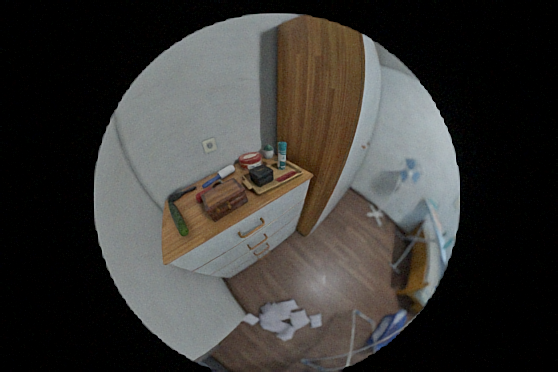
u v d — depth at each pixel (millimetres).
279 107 578
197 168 524
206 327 147
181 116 283
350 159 510
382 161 1059
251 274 873
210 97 320
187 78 154
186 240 291
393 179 991
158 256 230
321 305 606
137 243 133
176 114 255
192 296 264
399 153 744
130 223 127
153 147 250
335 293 674
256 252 756
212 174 606
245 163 585
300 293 730
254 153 652
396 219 1090
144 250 158
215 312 298
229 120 485
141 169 235
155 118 175
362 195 1629
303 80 335
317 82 298
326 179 612
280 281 830
